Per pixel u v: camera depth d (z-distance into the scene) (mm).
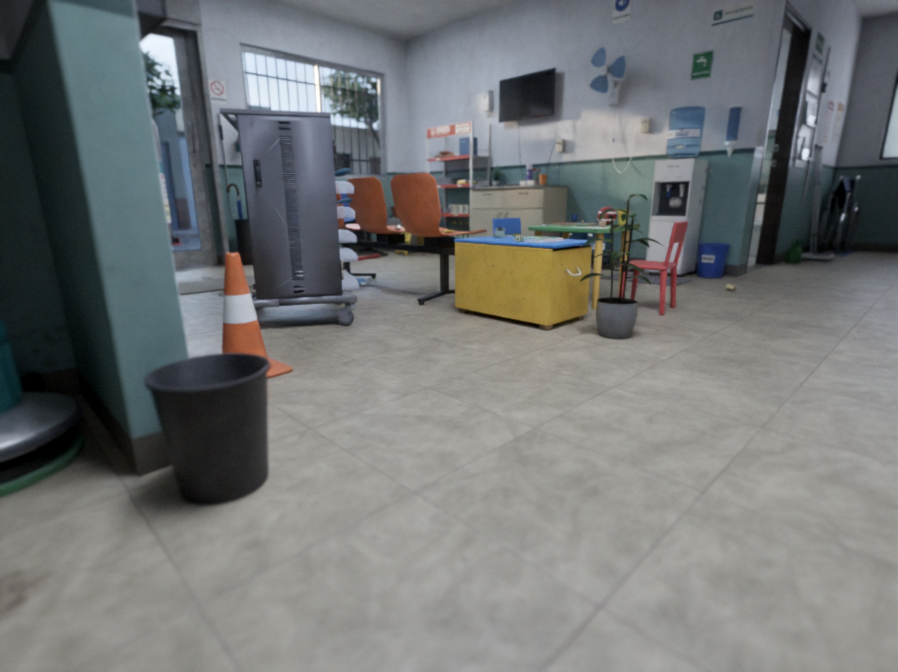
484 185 5862
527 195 5063
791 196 5010
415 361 2027
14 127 1461
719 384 1747
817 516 1014
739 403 1582
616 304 2274
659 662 696
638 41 4418
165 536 968
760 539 946
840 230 5787
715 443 1322
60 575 868
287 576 861
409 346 2241
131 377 1130
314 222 2441
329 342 2315
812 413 1504
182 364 1148
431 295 3173
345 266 4055
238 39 5070
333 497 1092
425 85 6378
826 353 2091
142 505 1068
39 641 736
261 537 963
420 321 2713
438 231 3006
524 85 5231
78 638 741
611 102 4644
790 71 4579
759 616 771
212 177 5063
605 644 724
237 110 2232
